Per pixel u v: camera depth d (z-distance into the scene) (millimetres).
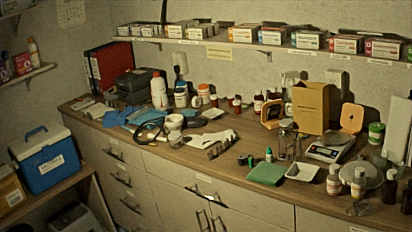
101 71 1910
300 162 1219
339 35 1193
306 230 1129
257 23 1428
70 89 1971
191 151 1365
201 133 1503
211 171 1244
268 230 1232
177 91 1736
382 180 1115
